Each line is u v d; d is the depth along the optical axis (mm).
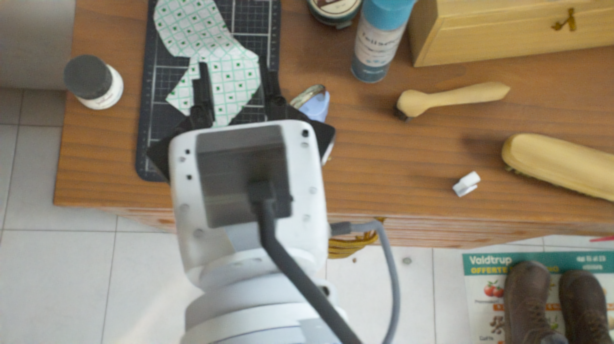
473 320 1455
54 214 1524
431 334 1449
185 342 289
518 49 680
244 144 236
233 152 233
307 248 318
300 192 334
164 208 671
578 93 692
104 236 1511
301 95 584
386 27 545
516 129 683
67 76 652
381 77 686
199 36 698
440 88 695
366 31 571
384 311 1462
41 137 1570
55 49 1315
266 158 237
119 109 693
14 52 1348
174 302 1472
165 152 372
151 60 703
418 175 672
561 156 635
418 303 1465
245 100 688
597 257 1486
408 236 1090
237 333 269
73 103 695
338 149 680
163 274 1487
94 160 680
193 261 313
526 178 670
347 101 693
